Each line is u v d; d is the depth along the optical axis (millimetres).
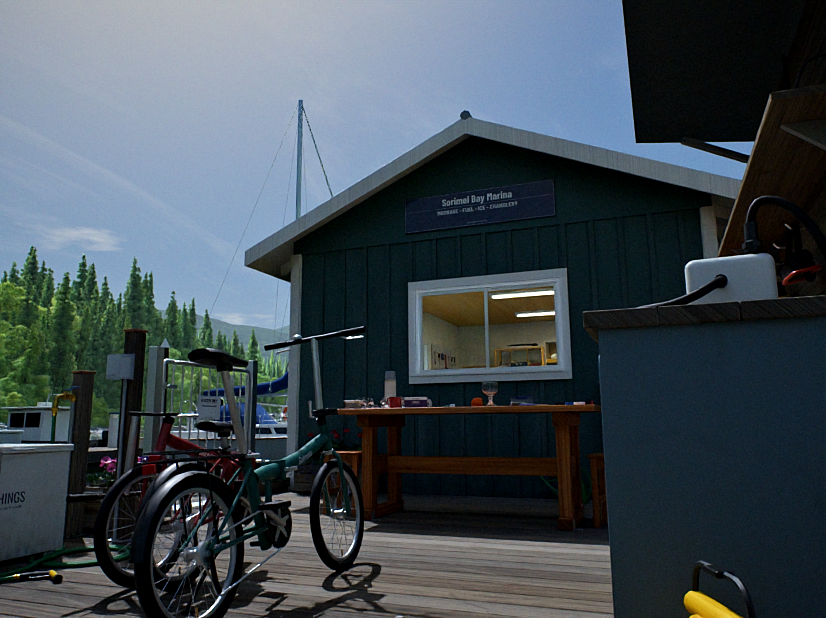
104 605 2366
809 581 1230
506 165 6160
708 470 1322
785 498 1265
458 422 5948
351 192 6336
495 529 3984
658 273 5514
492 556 3181
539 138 5713
